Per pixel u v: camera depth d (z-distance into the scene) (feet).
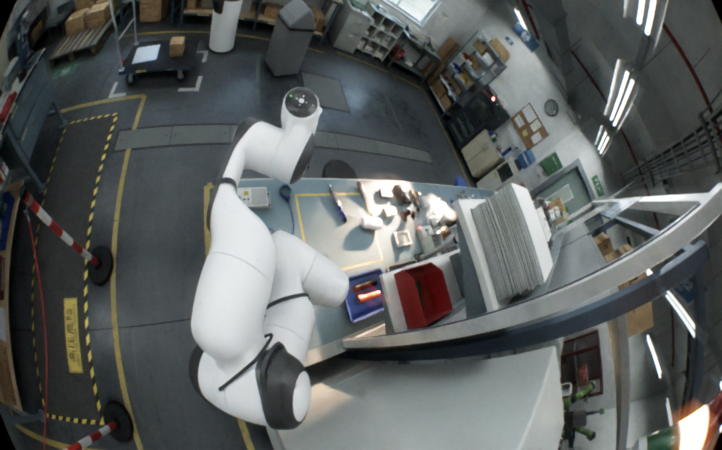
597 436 4.910
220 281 0.754
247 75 6.818
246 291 0.806
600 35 3.159
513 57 10.914
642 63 1.298
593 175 7.954
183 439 2.503
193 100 5.260
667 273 0.465
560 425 0.808
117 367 2.173
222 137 5.520
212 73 5.964
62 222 1.882
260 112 6.591
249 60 7.131
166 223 3.942
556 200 4.697
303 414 0.810
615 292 0.941
